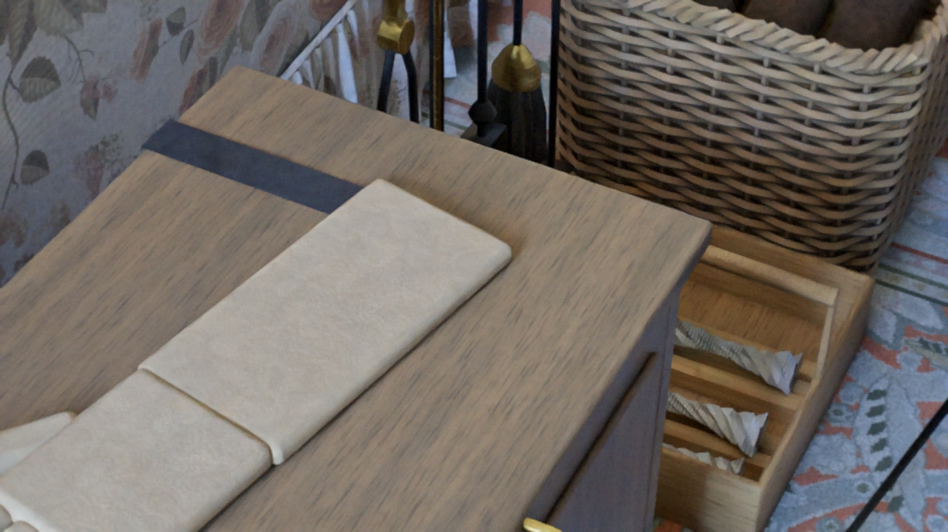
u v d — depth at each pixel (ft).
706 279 6.158
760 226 6.138
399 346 3.823
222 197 4.233
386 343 3.815
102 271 4.045
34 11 4.355
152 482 3.523
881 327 6.085
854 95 5.624
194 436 3.611
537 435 3.709
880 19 6.344
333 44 6.075
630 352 3.901
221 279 4.031
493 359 3.864
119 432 3.616
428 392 3.792
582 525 4.111
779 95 5.749
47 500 3.487
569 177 4.303
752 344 5.907
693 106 5.965
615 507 4.339
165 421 3.639
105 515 3.462
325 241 4.043
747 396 5.736
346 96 6.222
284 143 4.380
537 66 5.606
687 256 4.111
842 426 5.759
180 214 4.187
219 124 4.429
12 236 4.620
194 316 3.946
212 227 4.156
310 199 4.222
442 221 4.097
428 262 3.998
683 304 6.114
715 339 5.802
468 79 7.045
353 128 4.425
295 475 3.623
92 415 3.647
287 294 3.918
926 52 5.563
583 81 6.115
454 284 3.948
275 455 3.609
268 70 5.777
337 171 4.307
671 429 5.616
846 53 5.535
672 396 5.604
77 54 4.604
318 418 3.674
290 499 3.578
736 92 5.835
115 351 3.866
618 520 4.410
